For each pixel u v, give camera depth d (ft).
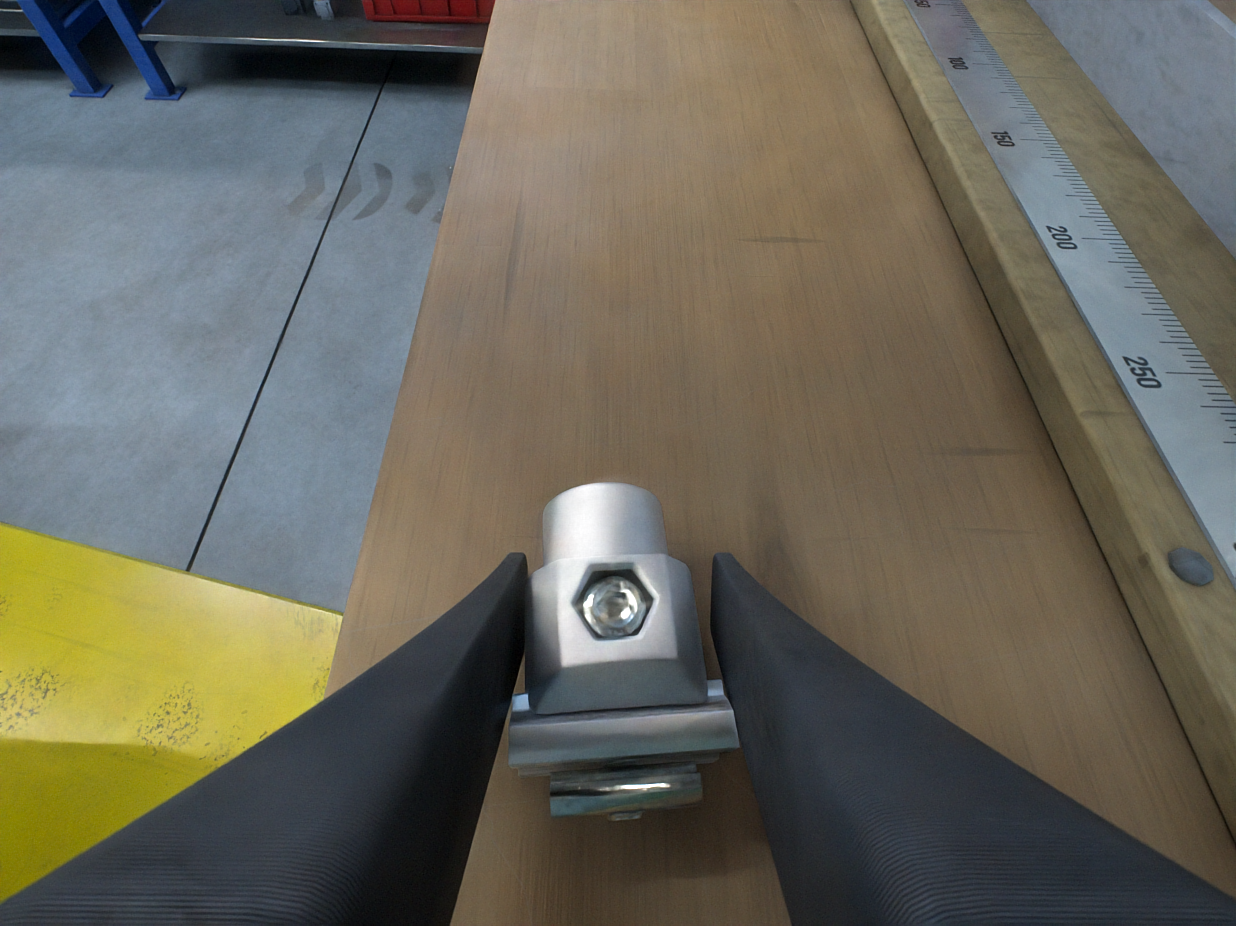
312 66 6.390
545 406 0.491
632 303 0.556
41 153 5.439
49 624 0.726
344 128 5.796
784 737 0.207
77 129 5.653
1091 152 0.642
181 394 4.066
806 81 0.781
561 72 0.774
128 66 6.277
